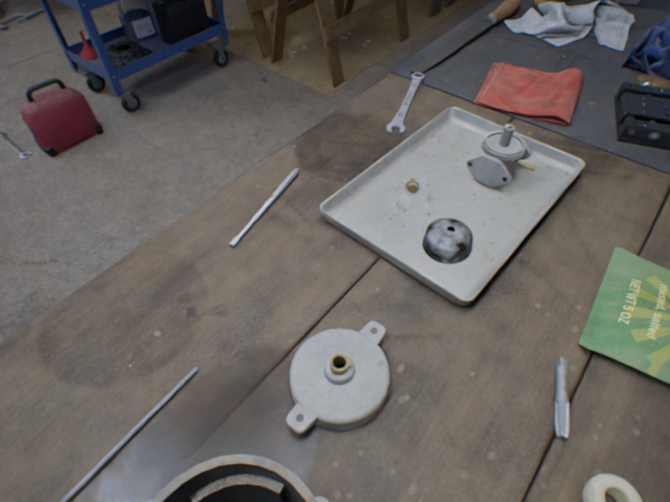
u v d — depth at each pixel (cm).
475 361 41.7
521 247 51.0
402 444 36.9
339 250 50.9
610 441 37.0
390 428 37.7
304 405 37.1
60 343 43.2
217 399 39.4
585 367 42.4
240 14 313.7
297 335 43.7
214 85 250.2
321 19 224.3
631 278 46.2
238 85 250.0
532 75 75.0
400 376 40.8
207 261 49.9
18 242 173.0
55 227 178.2
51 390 40.1
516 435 37.3
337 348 40.3
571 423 38.0
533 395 39.6
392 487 34.8
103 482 35.2
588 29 85.2
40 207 185.9
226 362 41.8
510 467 35.7
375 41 284.8
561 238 51.8
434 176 58.6
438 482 35.0
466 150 62.3
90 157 207.8
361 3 325.1
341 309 45.6
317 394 37.5
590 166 60.4
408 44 282.0
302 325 44.4
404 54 273.2
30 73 259.8
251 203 56.1
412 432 37.5
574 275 48.3
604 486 33.1
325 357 39.7
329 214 51.5
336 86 246.7
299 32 294.0
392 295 46.7
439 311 45.4
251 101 239.0
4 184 195.5
